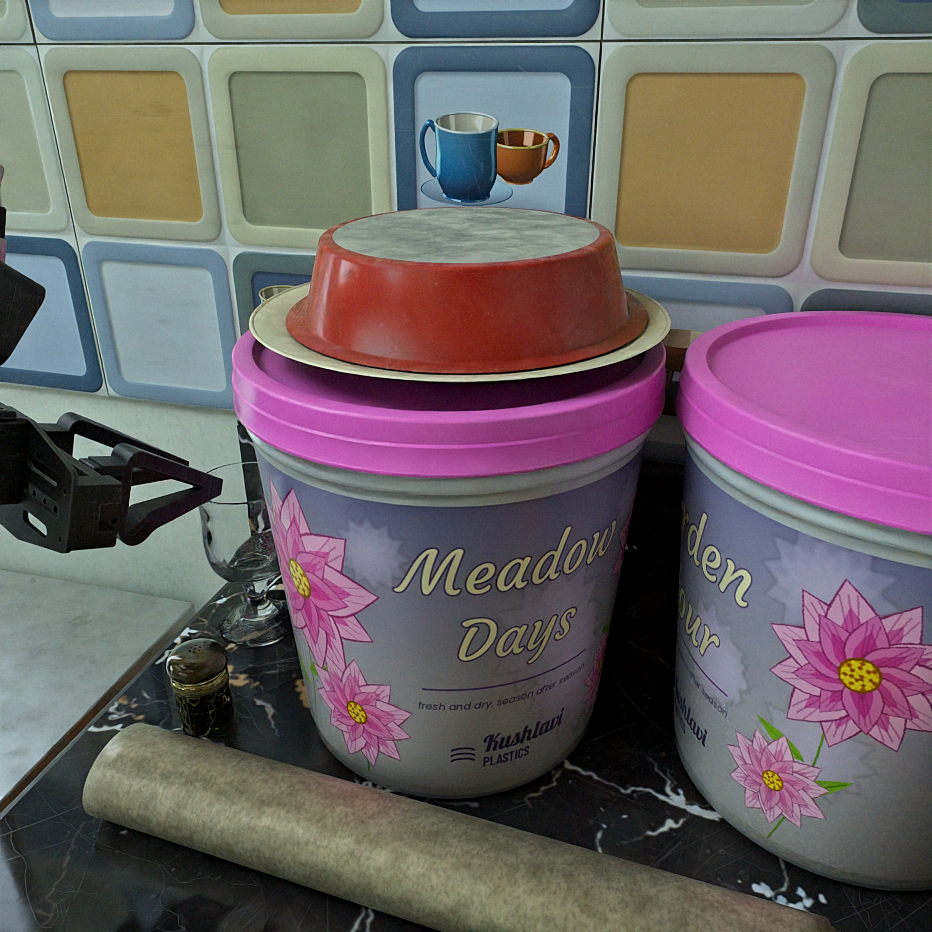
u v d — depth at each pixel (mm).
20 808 538
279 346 456
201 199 686
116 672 774
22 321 405
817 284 580
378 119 617
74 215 727
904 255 558
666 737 595
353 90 614
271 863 473
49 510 414
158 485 843
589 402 416
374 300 443
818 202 558
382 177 635
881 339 531
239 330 730
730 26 529
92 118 684
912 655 396
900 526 361
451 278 428
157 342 761
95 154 697
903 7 501
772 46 527
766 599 432
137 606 868
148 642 814
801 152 548
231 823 482
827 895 482
